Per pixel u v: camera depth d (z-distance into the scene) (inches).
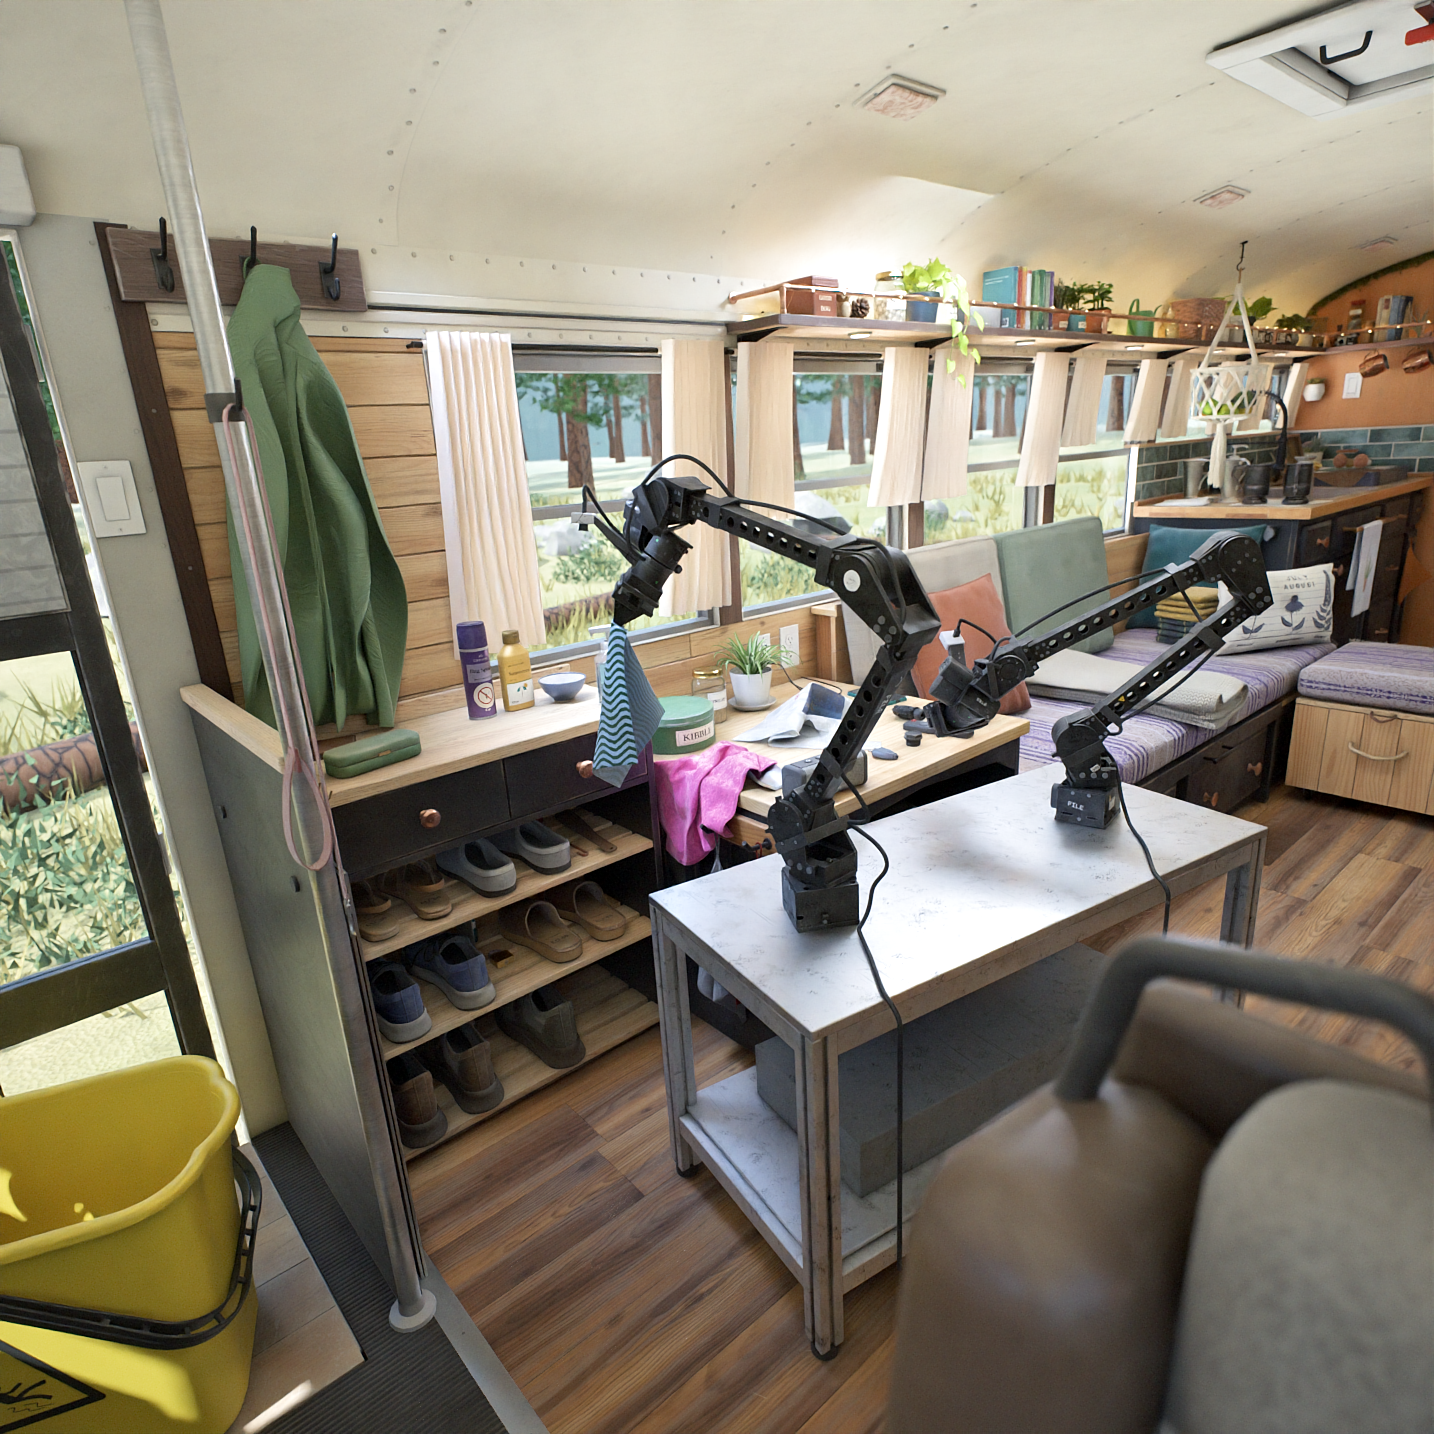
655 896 57.52
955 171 84.92
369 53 52.18
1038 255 109.57
